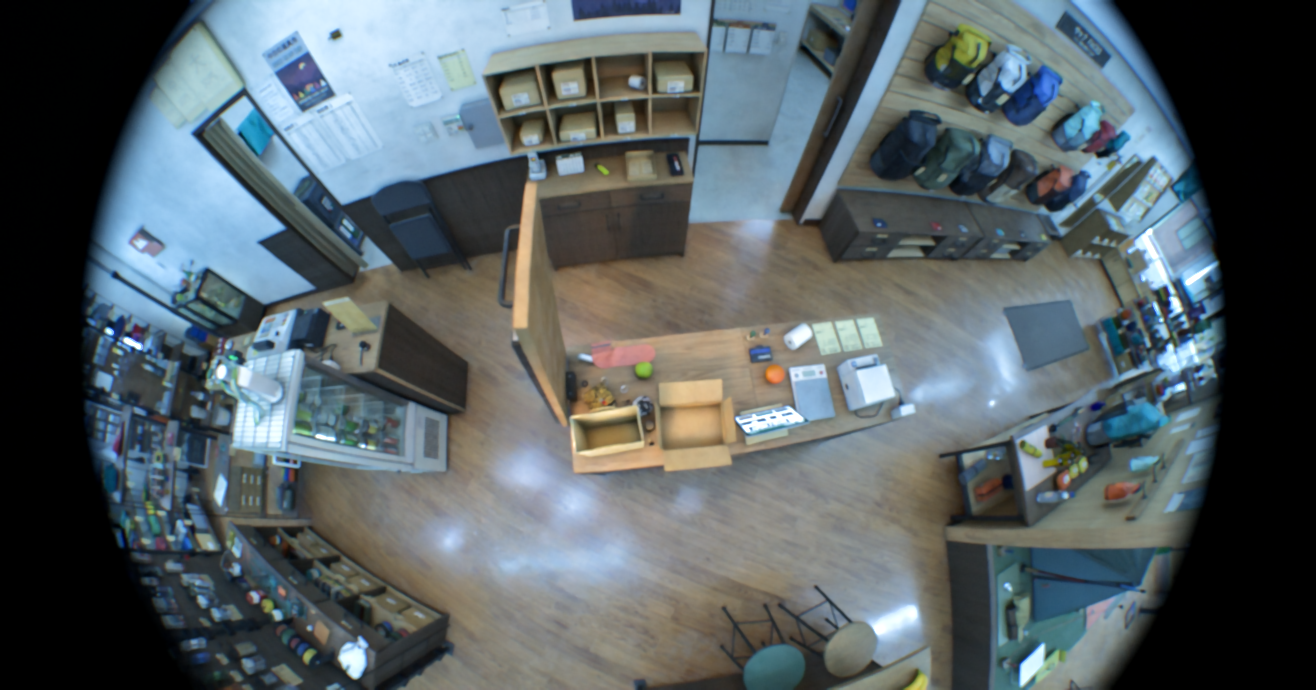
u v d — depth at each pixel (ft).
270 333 4.004
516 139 5.373
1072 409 4.624
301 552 4.658
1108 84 2.813
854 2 9.972
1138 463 2.564
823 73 13.236
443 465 6.522
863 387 4.068
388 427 5.486
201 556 2.696
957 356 7.709
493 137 5.379
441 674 4.882
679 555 6.164
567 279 8.445
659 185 6.271
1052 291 8.748
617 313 8.095
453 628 5.365
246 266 6.297
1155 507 1.571
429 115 4.781
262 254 6.195
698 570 6.045
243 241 5.505
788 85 12.413
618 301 8.213
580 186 6.176
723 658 5.308
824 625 5.471
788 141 10.698
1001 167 5.420
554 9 3.646
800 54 14.019
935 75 4.095
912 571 5.757
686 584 5.939
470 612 5.546
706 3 3.791
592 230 7.243
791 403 4.468
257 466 4.968
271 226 5.555
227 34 1.674
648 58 4.053
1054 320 8.227
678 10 3.889
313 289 8.248
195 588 1.906
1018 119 4.343
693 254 8.728
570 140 5.283
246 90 2.666
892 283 8.528
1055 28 2.502
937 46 3.833
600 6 3.716
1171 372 4.383
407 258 8.176
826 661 3.696
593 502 6.550
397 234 6.757
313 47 2.784
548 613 5.655
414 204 6.359
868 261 8.782
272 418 2.847
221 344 4.332
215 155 3.239
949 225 7.534
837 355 4.723
